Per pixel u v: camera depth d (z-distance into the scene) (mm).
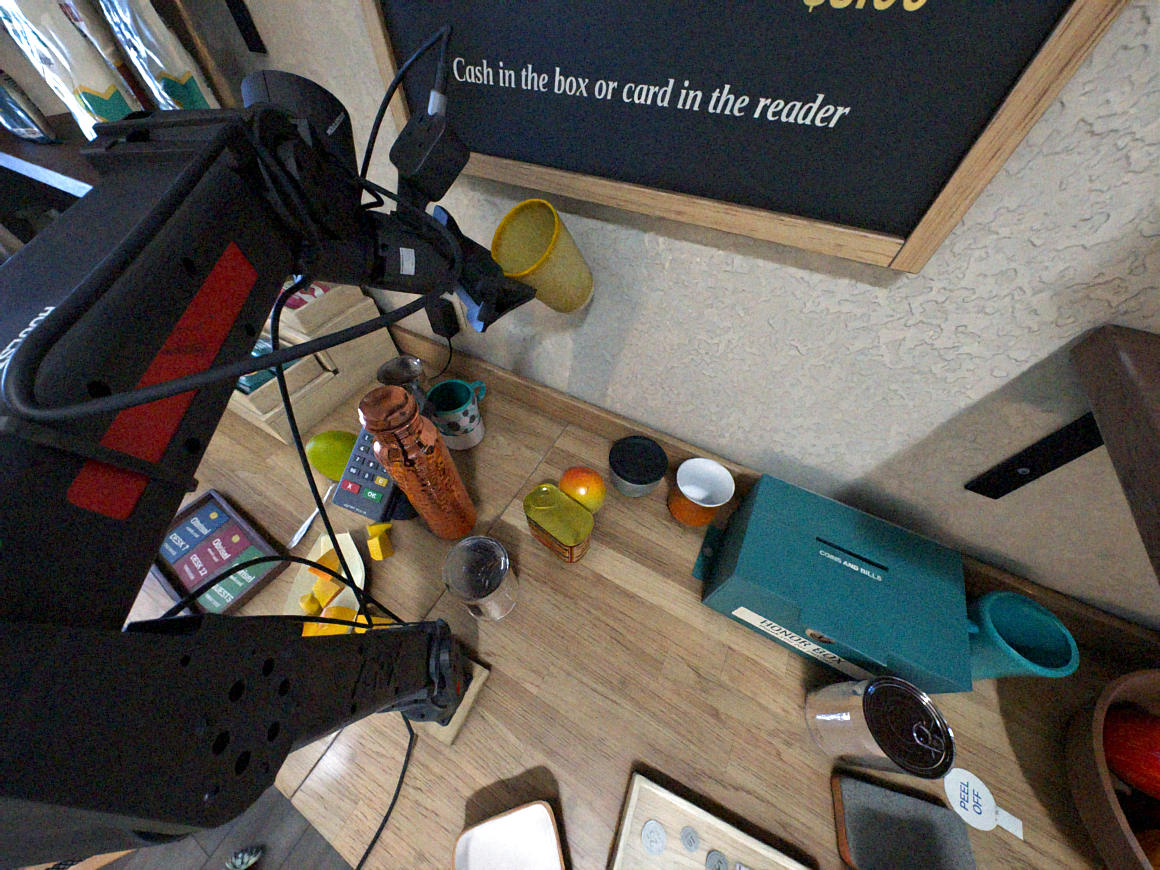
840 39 236
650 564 536
